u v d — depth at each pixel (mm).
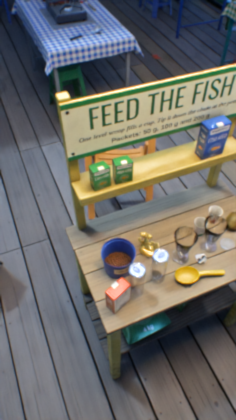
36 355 1868
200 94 1149
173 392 1760
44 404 1718
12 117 3269
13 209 2534
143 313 1224
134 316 1216
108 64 3948
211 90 1156
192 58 4060
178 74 3820
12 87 3608
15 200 2591
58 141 3049
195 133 3141
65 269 2216
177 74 3820
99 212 2524
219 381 1799
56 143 3029
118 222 1488
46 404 1718
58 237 2378
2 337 1930
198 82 1107
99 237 1436
